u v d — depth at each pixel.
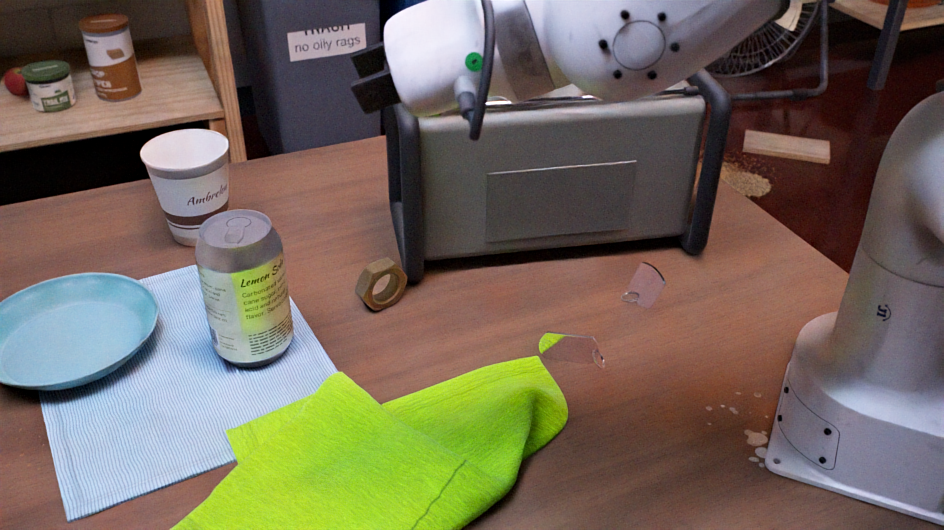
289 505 0.605
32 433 0.681
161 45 2.512
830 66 3.176
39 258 0.872
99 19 2.149
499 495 0.615
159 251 0.884
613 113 0.795
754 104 2.907
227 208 0.897
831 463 0.638
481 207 0.822
